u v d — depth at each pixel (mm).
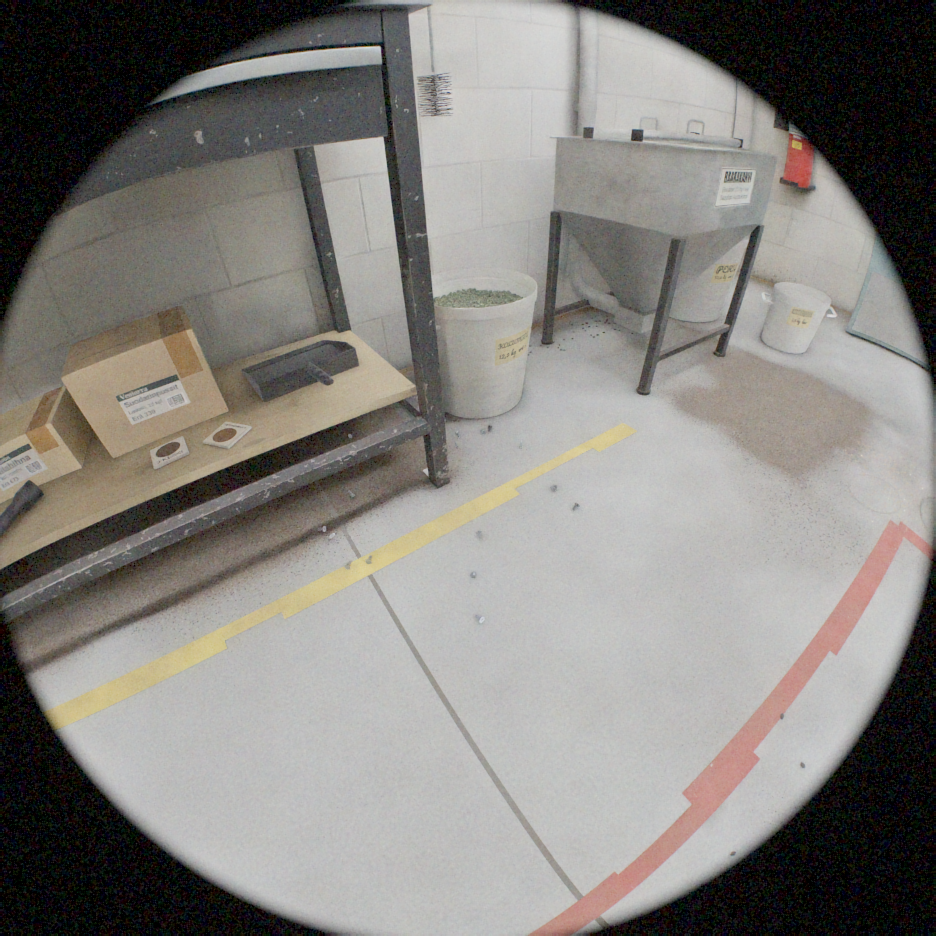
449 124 1081
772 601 726
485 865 477
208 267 971
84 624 756
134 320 938
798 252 1848
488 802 534
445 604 772
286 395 943
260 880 456
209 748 592
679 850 464
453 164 1155
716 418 1155
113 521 974
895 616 661
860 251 1579
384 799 542
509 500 961
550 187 1369
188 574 847
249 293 1061
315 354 1083
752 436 1087
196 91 386
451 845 497
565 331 1622
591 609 748
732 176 937
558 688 648
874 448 1023
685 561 809
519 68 1075
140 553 668
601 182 1069
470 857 485
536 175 1315
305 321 1187
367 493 1004
